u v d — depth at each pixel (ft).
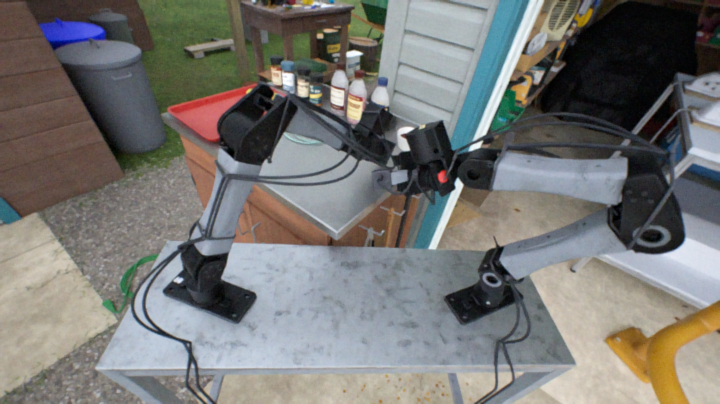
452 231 6.729
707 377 4.847
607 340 5.085
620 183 1.310
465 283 2.413
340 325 2.057
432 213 4.242
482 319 2.195
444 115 3.501
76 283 4.972
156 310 2.009
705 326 4.018
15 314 4.520
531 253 1.770
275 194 2.723
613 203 1.369
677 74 6.979
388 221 3.001
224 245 1.816
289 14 8.527
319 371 1.921
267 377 4.229
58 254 5.330
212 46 13.327
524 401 4.325
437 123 1.754
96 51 6.280
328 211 2.568
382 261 2.494
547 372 2.152
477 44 2.846
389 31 3.332
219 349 1.869
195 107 3.641
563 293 5.783
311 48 11.932
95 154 6.295
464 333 2.102
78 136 5.922
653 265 5.519
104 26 10.711
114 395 3.903
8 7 4.503
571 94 11.407
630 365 4.793
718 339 5.376
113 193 6.568
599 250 1.524
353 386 4.252
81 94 6.529
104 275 5.126
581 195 1.427
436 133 1.725
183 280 2.122
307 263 2.406
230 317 1.990
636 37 9.670
